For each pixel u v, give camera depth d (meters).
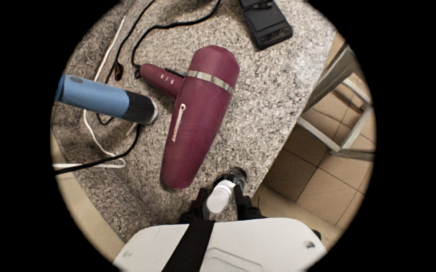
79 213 0.201
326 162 0.870
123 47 0.351
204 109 0.183
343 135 0.841
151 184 0.292
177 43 0.290
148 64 0.276
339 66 0.254
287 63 0.216
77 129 0.398
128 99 0.223
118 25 0.366
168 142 0.201
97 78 0.383
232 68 0.188
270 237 0.061
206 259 0.053
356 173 0.796
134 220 0.238
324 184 0.865
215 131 0.205
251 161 0.228
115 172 0.330
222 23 0.258
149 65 0.273
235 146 0.238
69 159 0.274
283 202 0.812
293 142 0.948
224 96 0.192
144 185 0.298
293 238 0.058
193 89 0.182
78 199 0.225
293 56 0.214
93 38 0.326
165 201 0.278
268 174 0.991
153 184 0.290
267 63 0.227
